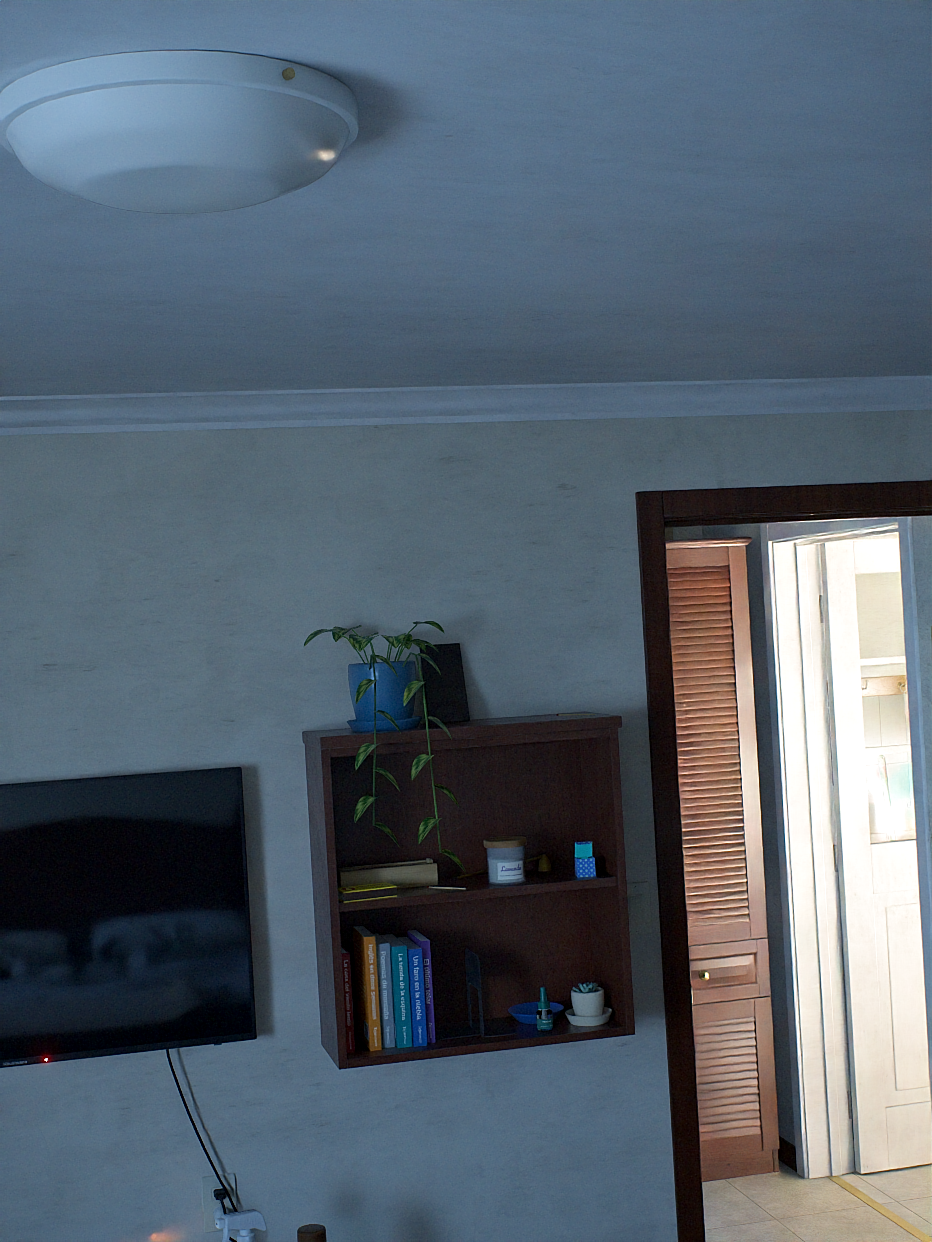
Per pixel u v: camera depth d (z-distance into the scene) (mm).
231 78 1482
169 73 1469
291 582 3616
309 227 2145
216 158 1546
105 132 1505
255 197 1671
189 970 3492
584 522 3771
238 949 3517
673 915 3790
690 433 3834
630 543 3796
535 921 3722
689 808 5559
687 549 5562
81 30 1414
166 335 2845
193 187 1609
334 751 3409
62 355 2983
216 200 1664
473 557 3710
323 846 3438
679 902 3794
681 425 3829
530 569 3740
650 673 3787
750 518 3909
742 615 5604
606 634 3779
